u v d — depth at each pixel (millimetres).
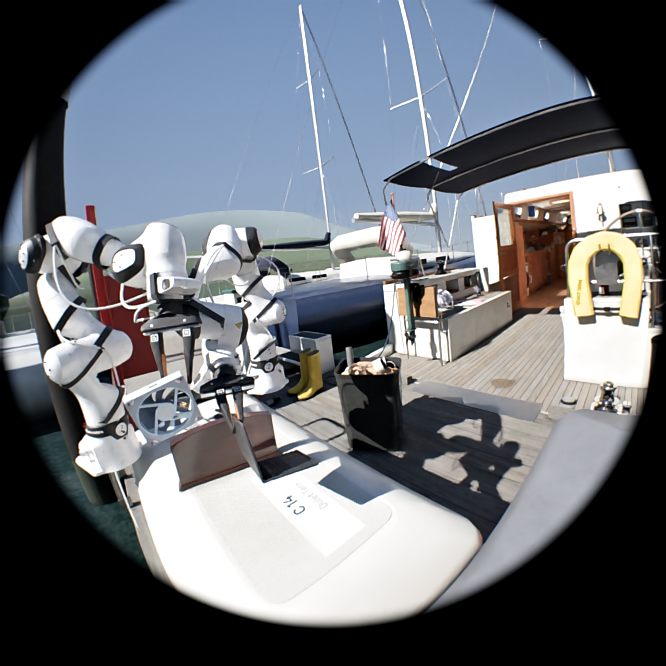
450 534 489
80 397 706
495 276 5173
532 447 1454
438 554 454
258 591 388
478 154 2825
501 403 1969
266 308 1165
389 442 1633
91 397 713
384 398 1597
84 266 833
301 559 451
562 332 3248
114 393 767
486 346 3219
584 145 2679
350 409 1672
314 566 435
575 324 2028
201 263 803
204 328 695
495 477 1302
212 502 608
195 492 644
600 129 2234
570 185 4020
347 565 432
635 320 1699
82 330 767
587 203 3884
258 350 1201
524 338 3276
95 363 726
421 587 402
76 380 677
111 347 777
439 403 2130
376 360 1709
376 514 536
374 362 1705
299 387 2631
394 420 1610
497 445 1538
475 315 3293
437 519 515
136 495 1334
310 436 877
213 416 1035
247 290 1142
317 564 439
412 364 3000
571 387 1984
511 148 2748
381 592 385
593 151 2919
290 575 420
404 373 2617
